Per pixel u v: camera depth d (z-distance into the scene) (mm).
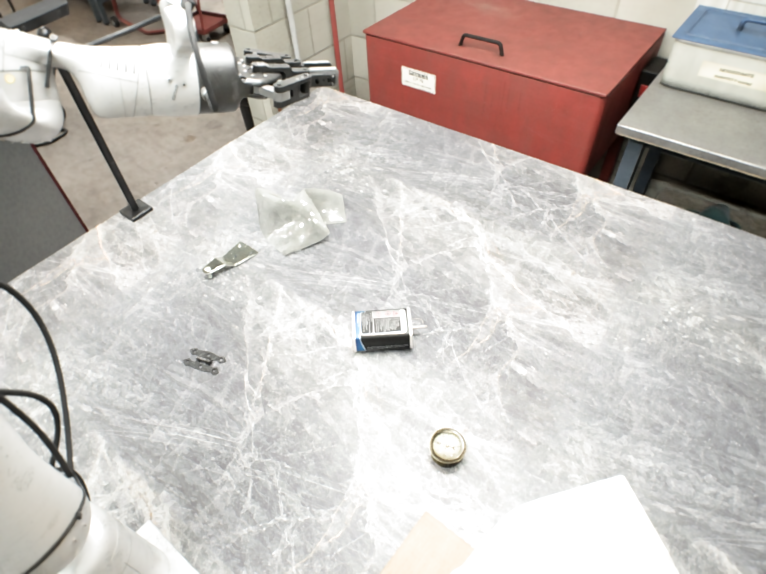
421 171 1300
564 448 792
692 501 727
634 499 731
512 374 887
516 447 798
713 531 699
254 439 833
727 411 816
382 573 686
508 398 856
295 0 1993
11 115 437
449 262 1078
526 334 942
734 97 1285
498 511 735
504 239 1115
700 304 964
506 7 1675
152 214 1247
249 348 957
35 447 844
